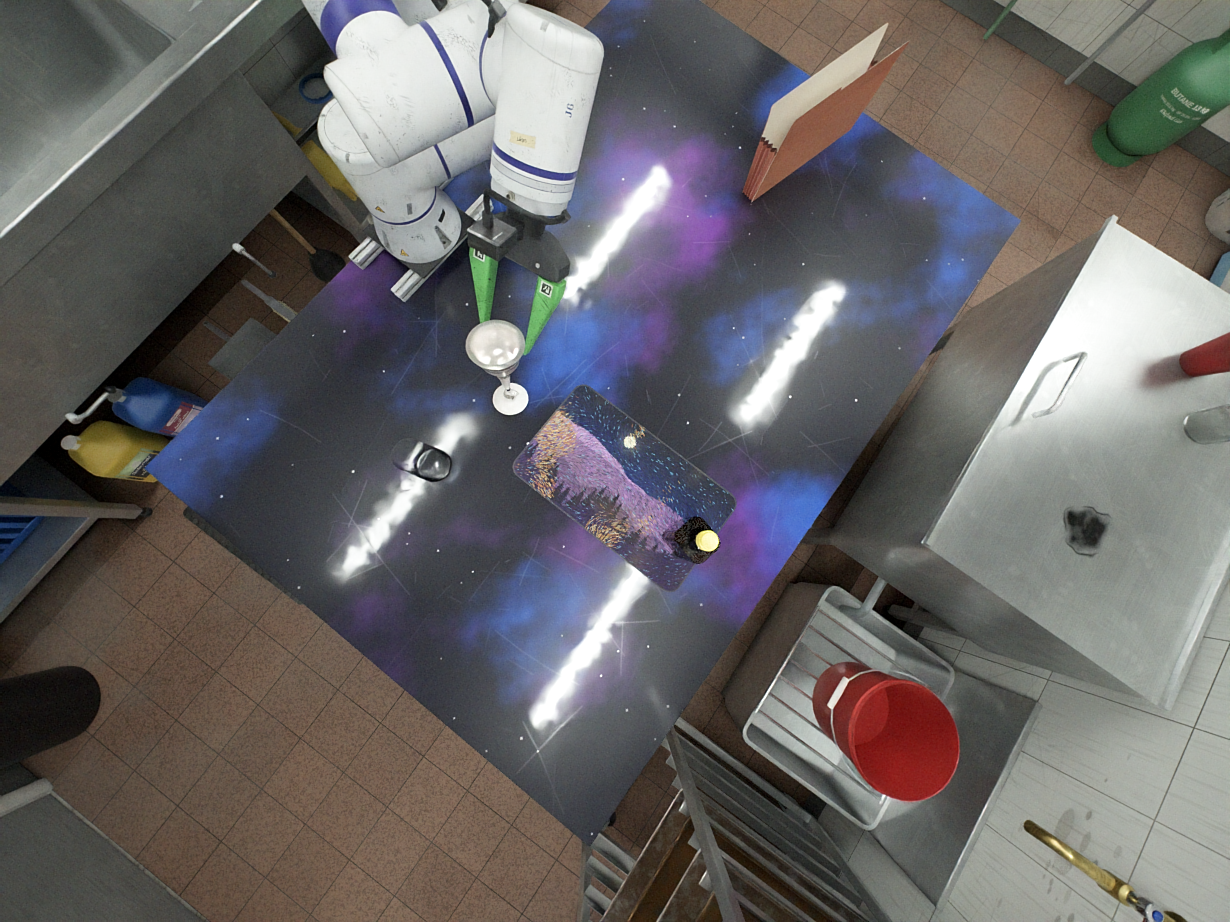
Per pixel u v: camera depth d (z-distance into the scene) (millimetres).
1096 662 920
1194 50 1833
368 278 1130
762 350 1146
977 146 2174
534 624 1016
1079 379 1020
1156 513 977
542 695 993
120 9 1128
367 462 1057
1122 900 753
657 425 1103
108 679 1637
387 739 1647
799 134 1048
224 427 1055
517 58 441
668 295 1159
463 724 976
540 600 1025
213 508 1025
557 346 1123
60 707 1502
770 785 1533
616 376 1118
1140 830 880
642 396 1113
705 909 798
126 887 1477
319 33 1845
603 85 1251
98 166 1030
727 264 1180
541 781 965
